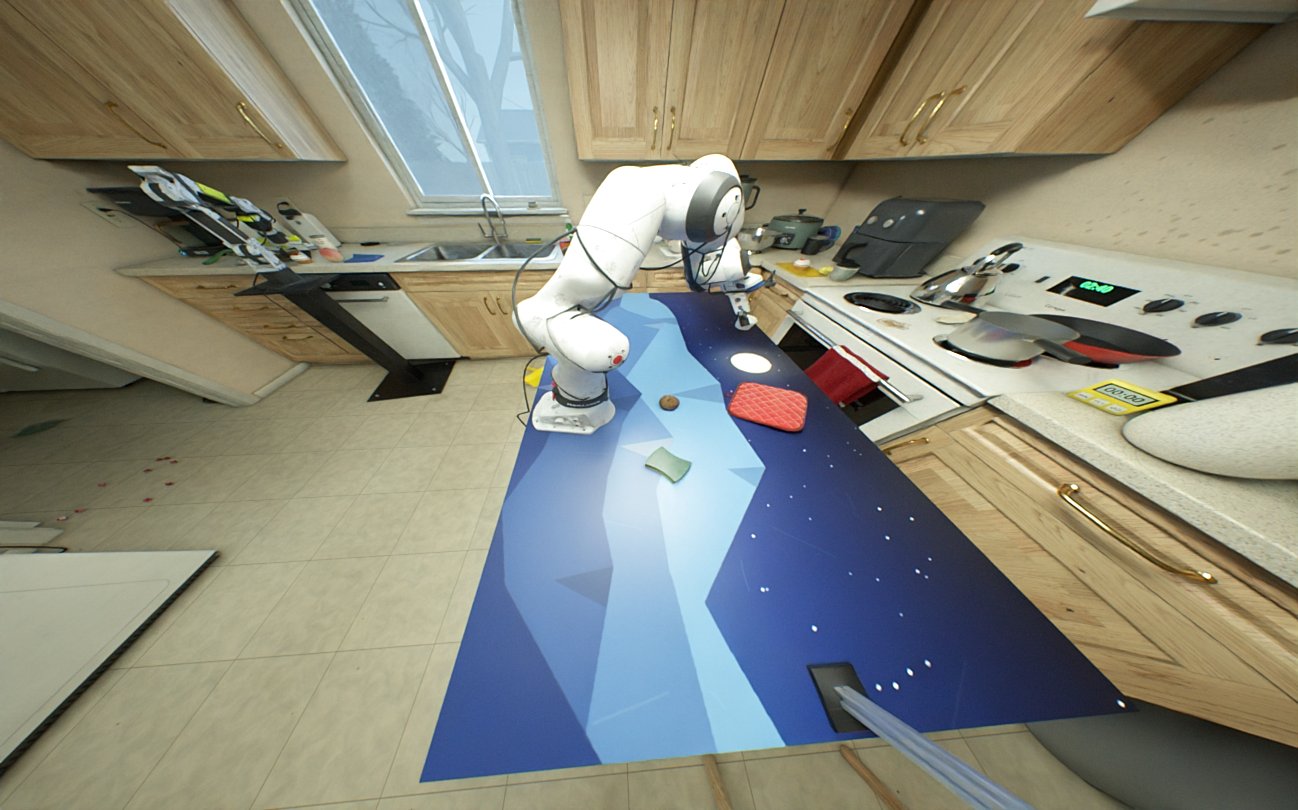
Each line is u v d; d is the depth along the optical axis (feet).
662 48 2.907
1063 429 1.512
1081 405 1.644
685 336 3.276
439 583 3.000
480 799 1.970
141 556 2.642
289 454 4.362
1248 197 1.837
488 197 4.332
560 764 0.917
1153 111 2.075
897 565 1.378
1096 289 2.308
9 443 4.537
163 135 3.273
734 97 3.274
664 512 1.592
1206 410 1.205
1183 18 1.667
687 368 2.748
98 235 3.811
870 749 2.140
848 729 0.954
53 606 2.224
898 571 1.358
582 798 1.974
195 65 2.844
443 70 3.650
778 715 0.999
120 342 3.926
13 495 3.812
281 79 3.396
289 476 4.048
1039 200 2.720
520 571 1.358
